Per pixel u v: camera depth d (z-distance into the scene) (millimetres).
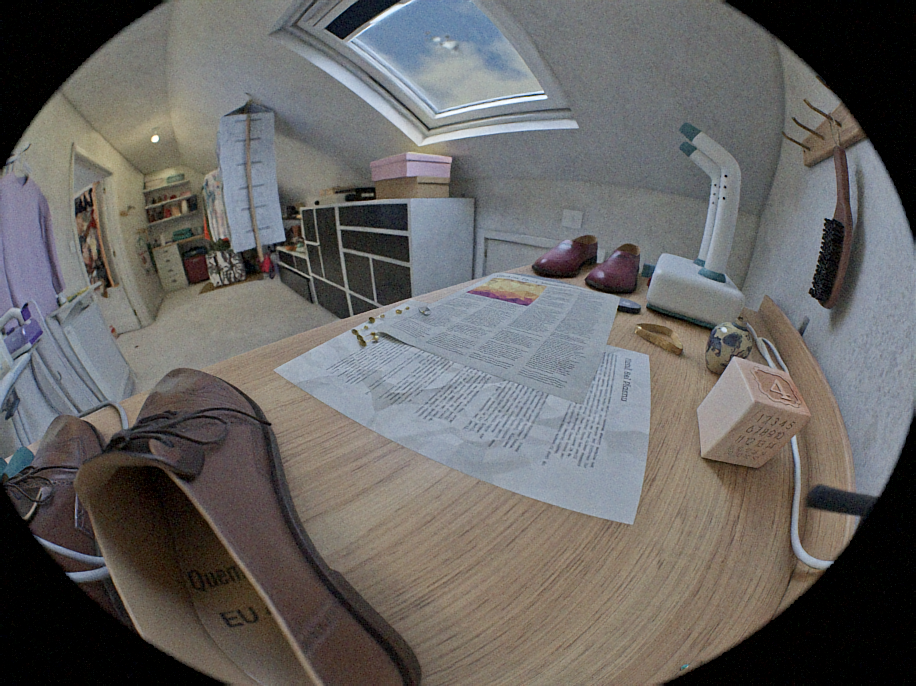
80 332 650
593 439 161
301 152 1525
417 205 1089
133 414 149
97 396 663
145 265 2246
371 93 806
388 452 158
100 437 101
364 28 422
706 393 187
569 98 516
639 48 221
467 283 453
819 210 135
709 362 214
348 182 1890
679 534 81
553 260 490
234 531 50
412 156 972
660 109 388
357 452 157
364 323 320
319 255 1976
